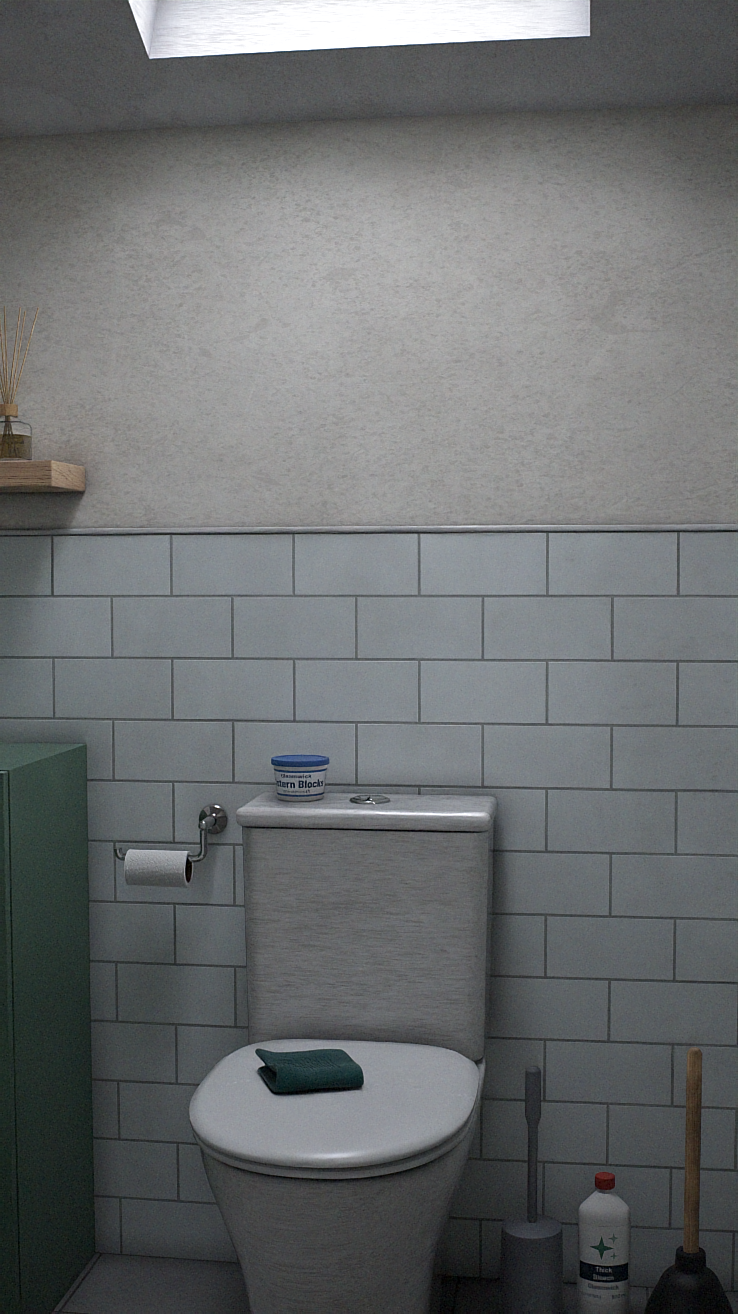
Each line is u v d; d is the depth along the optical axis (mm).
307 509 2461
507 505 2415
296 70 2326
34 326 2512
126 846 2525
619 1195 2435
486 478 2417
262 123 2440
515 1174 2458
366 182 2421
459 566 2422
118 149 2477
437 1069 2110
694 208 2350
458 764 2438
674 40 2220
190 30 2331
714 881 2389
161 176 2468
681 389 2367
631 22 2194
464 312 2409
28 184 2501
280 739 2478
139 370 2490
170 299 2476
